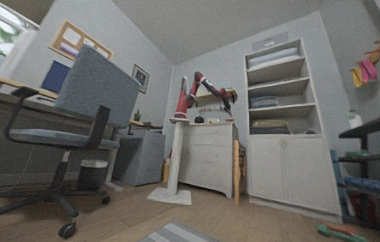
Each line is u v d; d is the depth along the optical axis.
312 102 1.289
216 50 2.658
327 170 1.027
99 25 1.773
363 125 0.822
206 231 0.701
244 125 1.914
